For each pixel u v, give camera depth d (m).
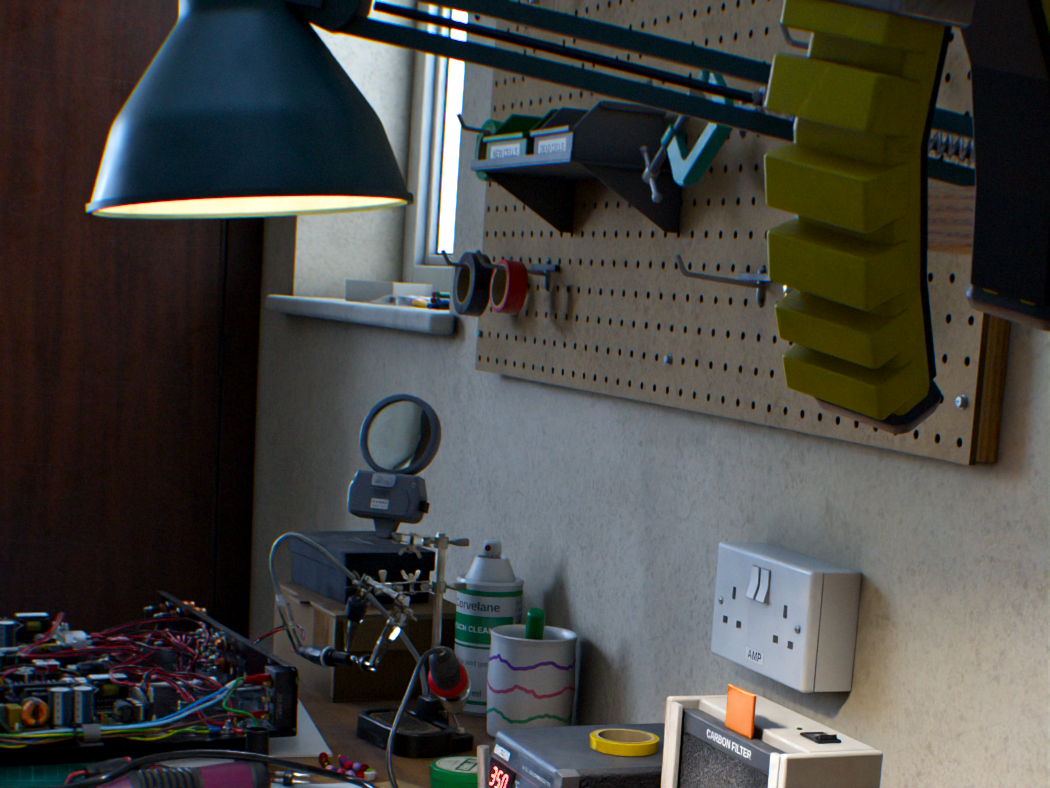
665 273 1.566
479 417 2.036
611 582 1.738
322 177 0.816
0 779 1.494
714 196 1.484
